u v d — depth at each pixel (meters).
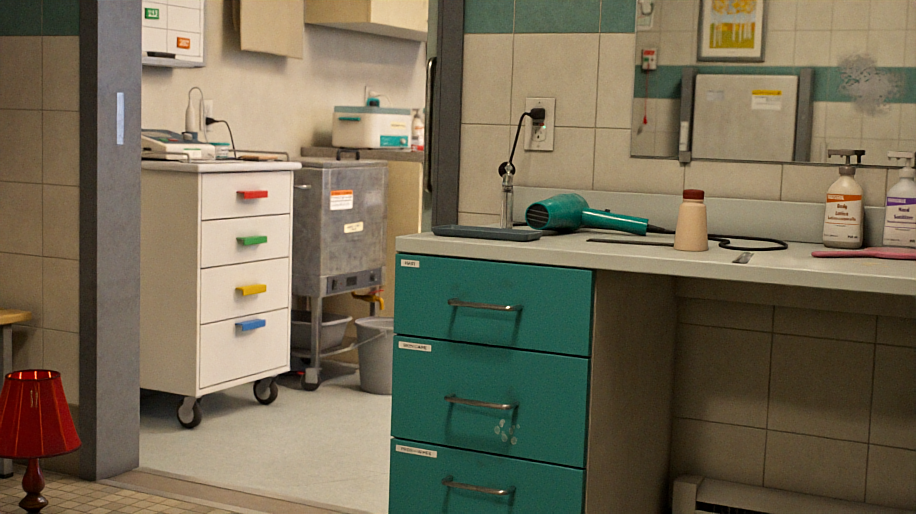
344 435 4.000
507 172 2.479
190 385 3.950
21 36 3.417
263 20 4.779
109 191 3.360
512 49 2.747
